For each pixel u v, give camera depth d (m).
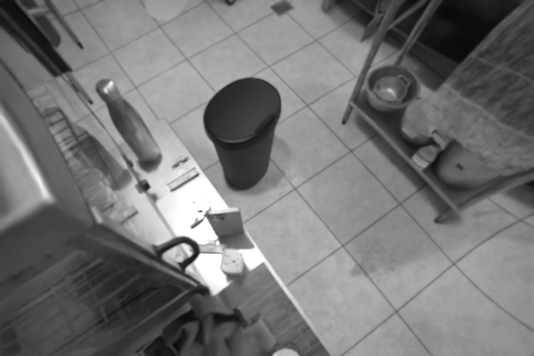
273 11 2.171
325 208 1.659
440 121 1.098
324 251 1.582
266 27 2.124
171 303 0.571
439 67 1.921
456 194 1.413
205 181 0.766
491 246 1.543
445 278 1.504
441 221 1.553
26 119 0.204
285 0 2.199
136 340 0.652
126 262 0.292
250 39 2.093
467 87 0.976
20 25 0.522
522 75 0.894
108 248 0.248
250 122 1.211
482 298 1.465
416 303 1.474
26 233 0.173
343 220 1.632
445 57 1.742
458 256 1.535
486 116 0.982
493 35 0.893
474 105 0.991
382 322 1.455
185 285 0.516
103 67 2.087
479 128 1.017
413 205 1.637
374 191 1.675
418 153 1.399
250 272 0.684
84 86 2.041
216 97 1.263
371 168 1.721
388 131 1.542
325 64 1.984
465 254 1.537
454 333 1.420
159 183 0.771
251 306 0.660
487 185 1.419
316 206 1.666
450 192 1.418
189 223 0.732
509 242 1.547
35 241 0.183
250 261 0.694
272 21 2.140
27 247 0.183
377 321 1.458
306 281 1.539
